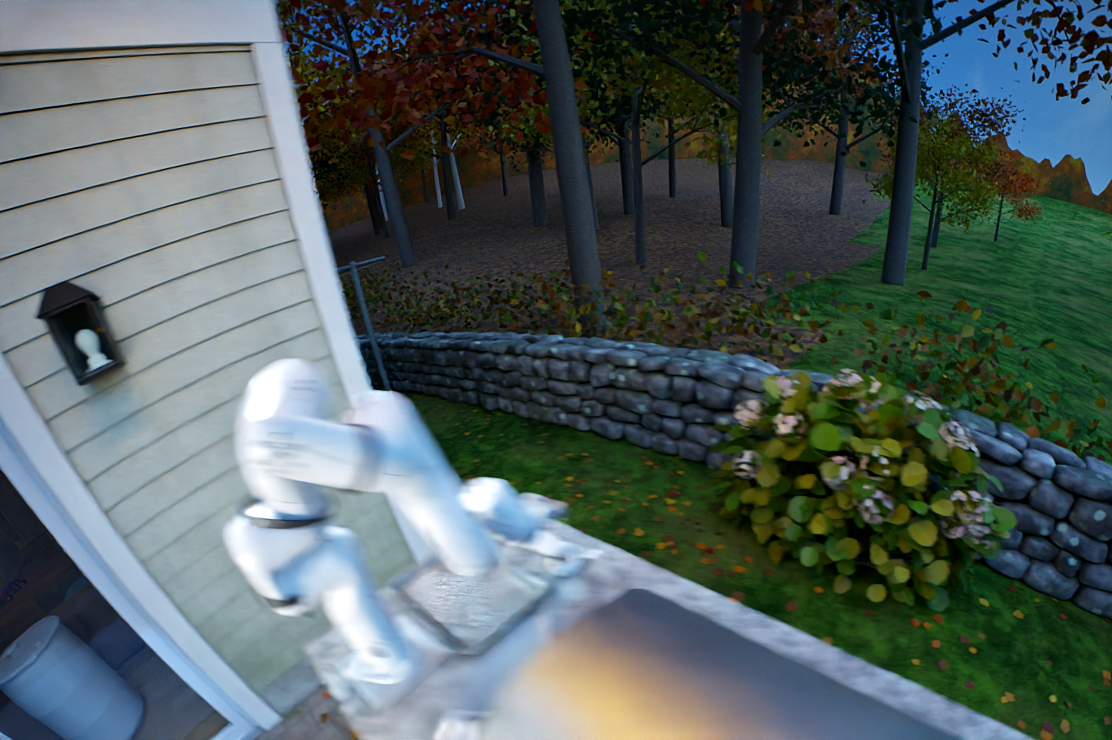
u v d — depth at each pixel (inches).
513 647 32.97
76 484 31.49
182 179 28.15
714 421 111.69
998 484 59.48
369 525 71.25
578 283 205.24
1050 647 64.71
